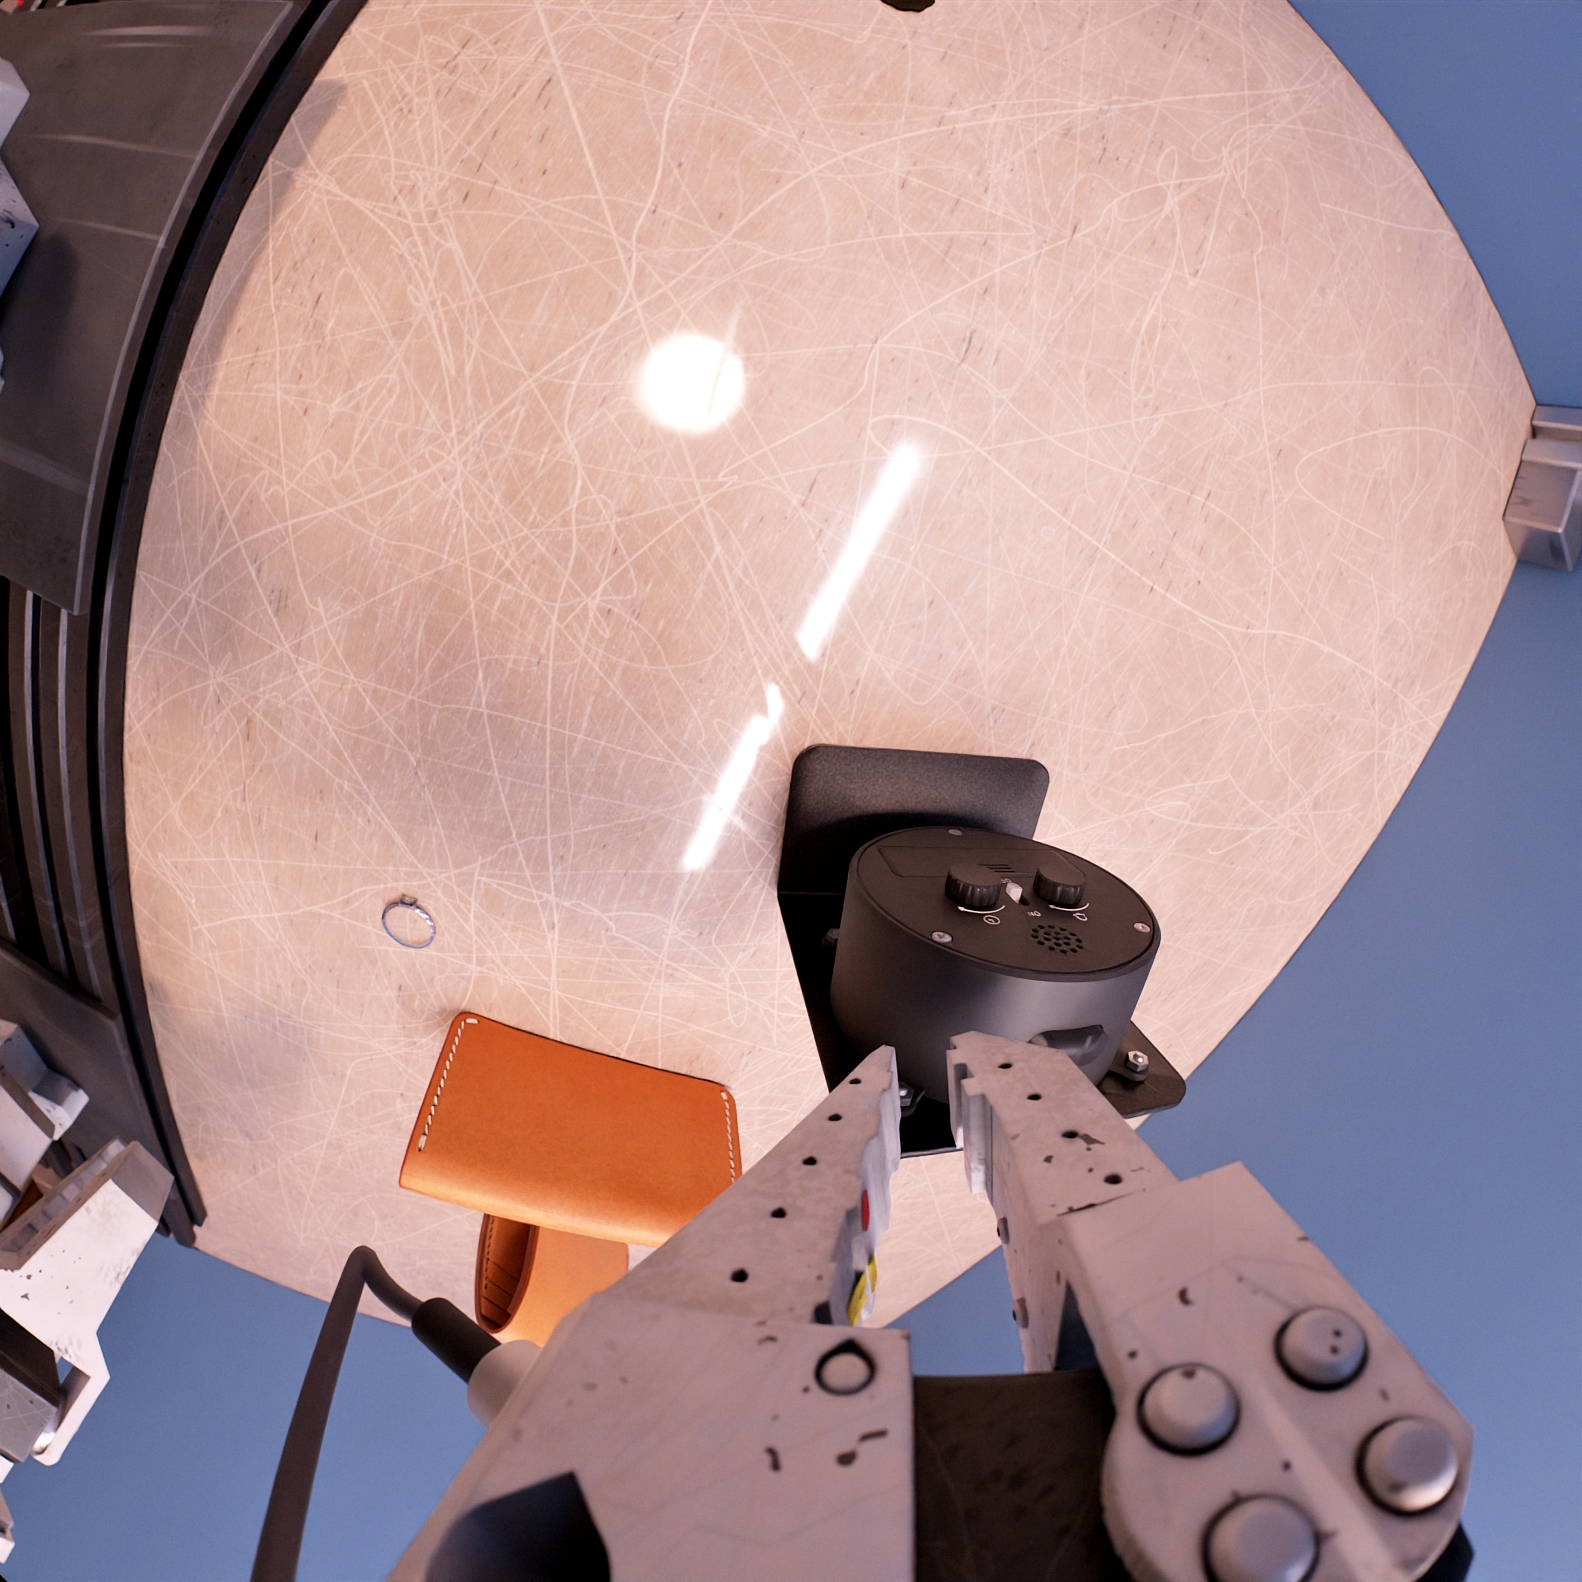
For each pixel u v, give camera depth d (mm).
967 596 168
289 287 102
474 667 156
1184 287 134
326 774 160
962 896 128
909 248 125
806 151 111
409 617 147
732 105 102
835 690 175
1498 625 201
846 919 136
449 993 200
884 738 183
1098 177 118
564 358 127
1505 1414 73
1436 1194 153
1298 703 203
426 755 164
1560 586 167
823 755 180
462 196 102
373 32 71
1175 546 170
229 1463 167
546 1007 208
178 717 142
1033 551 165
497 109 93
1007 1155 65
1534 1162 120
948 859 150
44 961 152
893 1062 96
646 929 199
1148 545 168
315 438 121
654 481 144
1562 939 143
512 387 128
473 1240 276
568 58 89
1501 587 197
